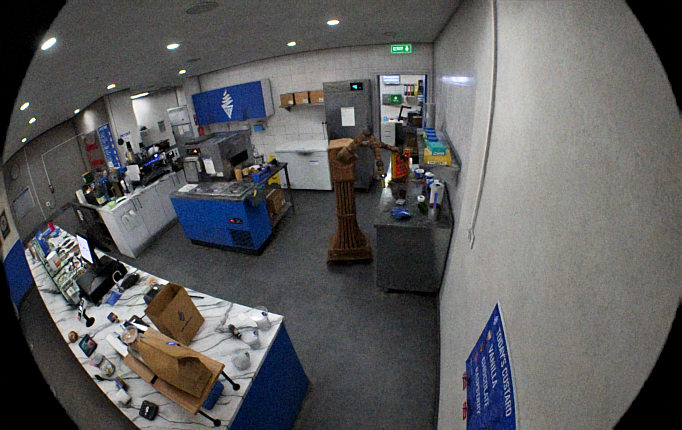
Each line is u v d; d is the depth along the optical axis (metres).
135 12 0.720
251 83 4.313
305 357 1.932
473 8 1.085
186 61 2.636
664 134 0.138
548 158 0.538
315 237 3.481
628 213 0.246
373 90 4.196
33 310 1.729
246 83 4.333
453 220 1.938
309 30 2.298
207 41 1.901
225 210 2.857
